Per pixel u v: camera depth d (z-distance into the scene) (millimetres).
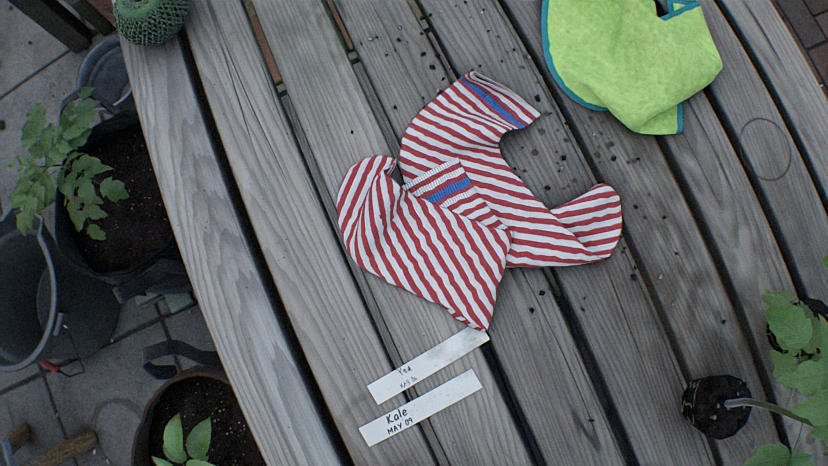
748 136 469
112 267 959
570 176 473
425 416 449
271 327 468
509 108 479
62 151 696
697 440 433
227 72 504
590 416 443
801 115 469
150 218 980
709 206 462
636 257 467
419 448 447
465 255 458
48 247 1021
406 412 451
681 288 453
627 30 454
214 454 901
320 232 477
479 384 451
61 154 701
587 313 455
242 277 475
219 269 477
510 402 968
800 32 1307
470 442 445
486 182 470
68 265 1106
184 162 494
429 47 496
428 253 462
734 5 489
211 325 471
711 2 490
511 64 490
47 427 1261
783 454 271
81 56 1411
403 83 492
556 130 479
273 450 452
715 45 483
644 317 452
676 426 436
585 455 438
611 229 460
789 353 295
